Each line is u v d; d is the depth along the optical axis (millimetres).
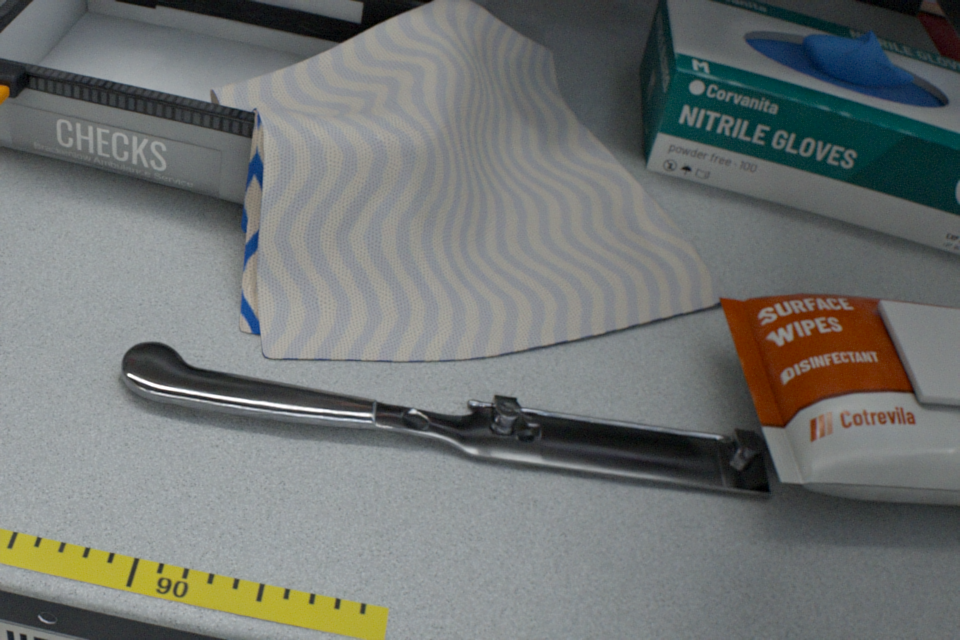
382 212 531
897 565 427
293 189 532
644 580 431
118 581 439
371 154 527
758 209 603
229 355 525
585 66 709
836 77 591
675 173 621
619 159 635
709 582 429
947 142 537
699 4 634
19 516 462
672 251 566
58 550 449
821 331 458
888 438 417
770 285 557
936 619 406
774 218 598
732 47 597
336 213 533
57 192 612
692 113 591
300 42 681
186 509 463
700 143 602
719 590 426
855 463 419
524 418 479
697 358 519
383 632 420
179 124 567
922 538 436
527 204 594
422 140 533
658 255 566
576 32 742
